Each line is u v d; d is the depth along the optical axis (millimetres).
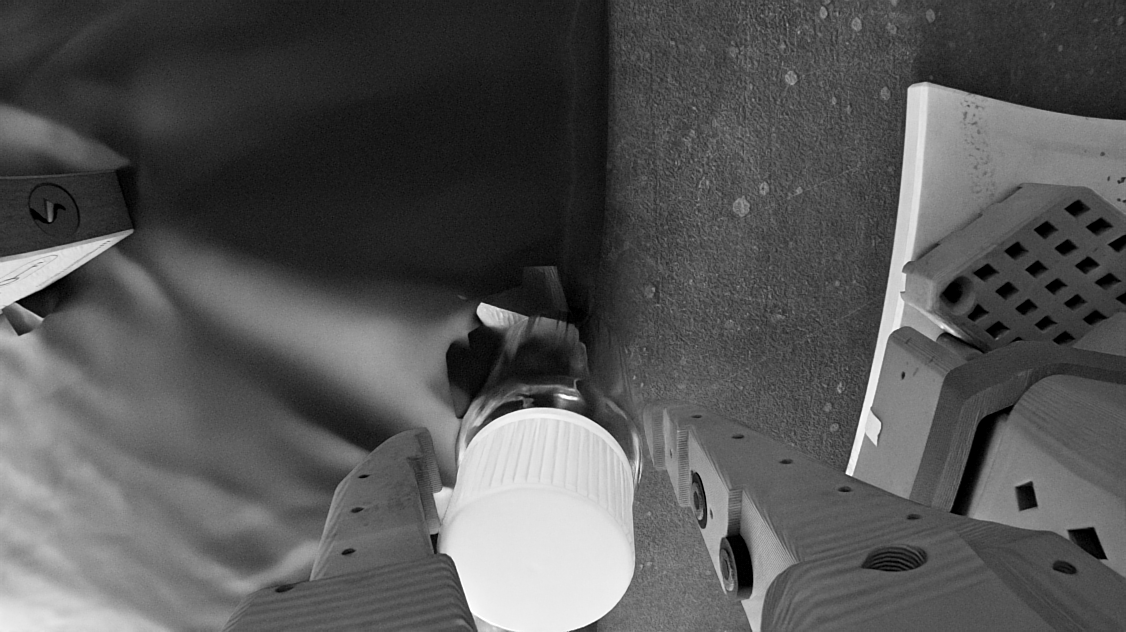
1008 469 63
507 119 140
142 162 147
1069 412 55
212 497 177
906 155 132
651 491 166
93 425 175
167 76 134
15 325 160
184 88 137
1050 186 113
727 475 68
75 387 171
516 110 139
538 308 146
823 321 149
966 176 125
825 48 130
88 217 133
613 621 181
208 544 184
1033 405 61
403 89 139
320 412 165
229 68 135
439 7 133
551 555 77
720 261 147
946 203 128
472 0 132
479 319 149
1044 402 59
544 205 143
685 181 142
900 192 136
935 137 124
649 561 173
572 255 145
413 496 72
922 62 128
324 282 146
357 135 143
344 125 142
